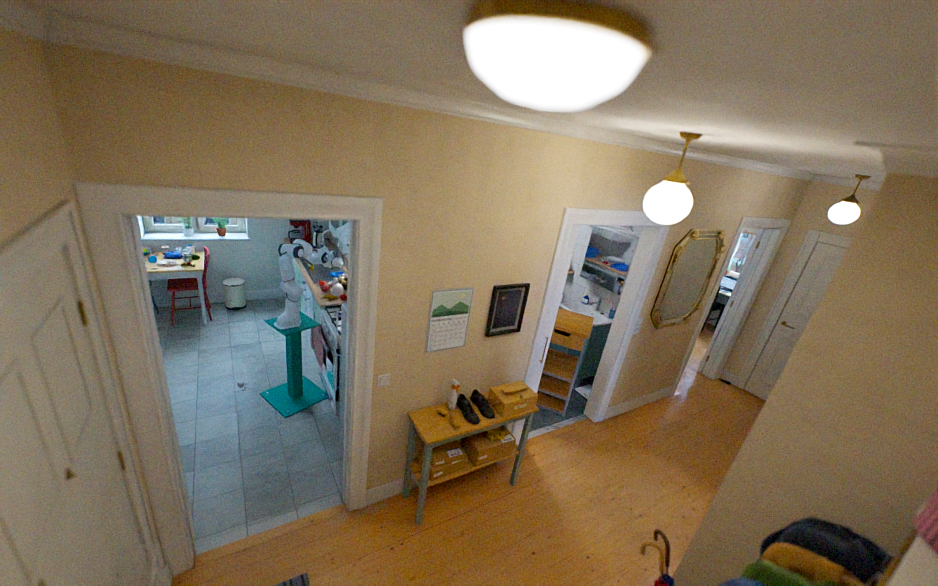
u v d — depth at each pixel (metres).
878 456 1.369
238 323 4.905
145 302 1.717
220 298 5.319
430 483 2.665
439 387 2.745
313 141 1.733
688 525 3.072
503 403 2.714
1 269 0.858
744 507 1.754
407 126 1.913
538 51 0.480
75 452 1.176
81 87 1.318
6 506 0.824
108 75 1.338
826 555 1.365
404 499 2.925
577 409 4.258
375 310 2.209
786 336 4.723
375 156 1.894
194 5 0.789
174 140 1.494
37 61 1.197
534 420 3.984
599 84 0.523
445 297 2.444
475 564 2.554
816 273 4.426
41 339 1.048
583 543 2.802
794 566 1.323
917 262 1.252
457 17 0.597
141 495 1.783
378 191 1.970
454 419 2.591
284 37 0.990
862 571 1.281
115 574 1.399
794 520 1.597
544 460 3.493
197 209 1.609
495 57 0.515
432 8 0.572
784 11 0.403
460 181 2.180
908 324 1.281
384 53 0.998
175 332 4.524
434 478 2.686
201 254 4.865
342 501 2.837
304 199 1.788
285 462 3.079
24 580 0.861
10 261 0.897
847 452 1.438
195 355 4.178
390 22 0.687
